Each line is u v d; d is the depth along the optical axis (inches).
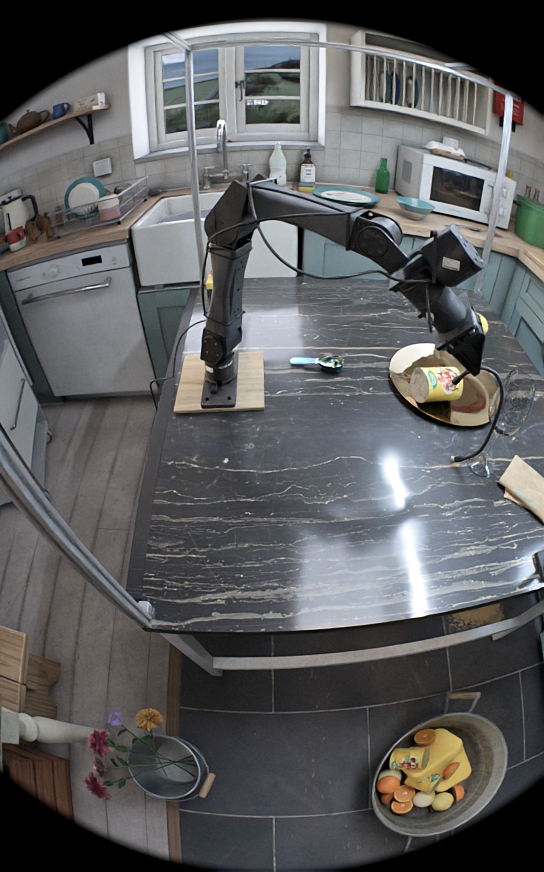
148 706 39.13
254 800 31.09
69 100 39.82
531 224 45.37
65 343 60.12
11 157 46.06
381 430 31.21
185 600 22.38
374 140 52.16
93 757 32.85
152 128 56.17
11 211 49.05
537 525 24.91
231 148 54.13
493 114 42.06
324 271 52.47
